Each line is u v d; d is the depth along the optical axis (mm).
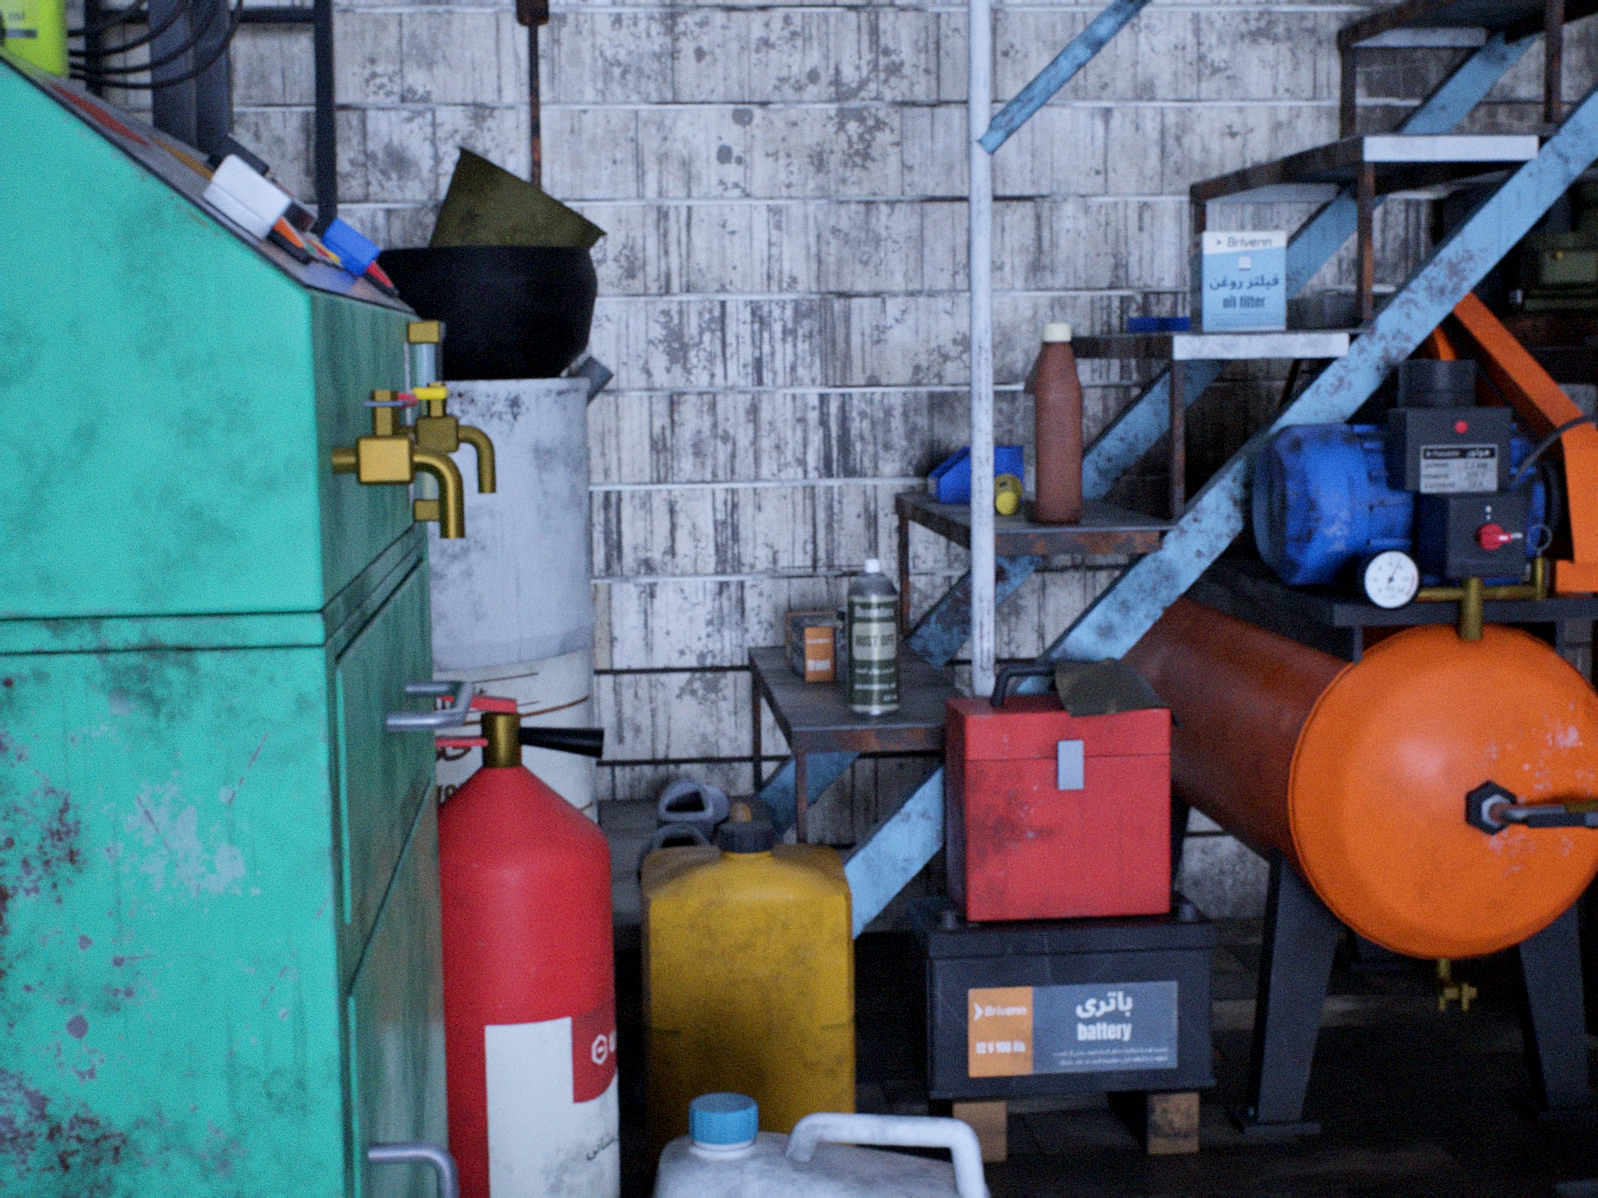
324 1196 975
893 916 3606
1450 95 3491
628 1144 2661
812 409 3512
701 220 3467
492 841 1637
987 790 2581
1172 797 3312
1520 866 2489
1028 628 3578
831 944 2465
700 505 3512
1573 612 2530
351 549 1065
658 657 3530
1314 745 2524
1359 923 2556
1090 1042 2596
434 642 2542
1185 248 3539
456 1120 1651
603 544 3504
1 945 951
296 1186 973
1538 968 2681
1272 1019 2658
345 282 1205
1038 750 2583
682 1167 1740
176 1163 967
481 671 2581
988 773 2579
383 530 1228
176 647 946
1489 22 3436
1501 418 2505
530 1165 1651
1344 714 2508
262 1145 970
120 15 1173
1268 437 2764
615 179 3449
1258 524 2676
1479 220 2760
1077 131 3505
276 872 958
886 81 3471
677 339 3482
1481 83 3493
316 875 960
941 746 2765
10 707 941
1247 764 2712
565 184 3443
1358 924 2559
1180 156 3523
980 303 2690
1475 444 2505
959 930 2581
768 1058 2467
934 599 3560
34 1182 963
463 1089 1646
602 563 3507
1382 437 2604
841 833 3585
